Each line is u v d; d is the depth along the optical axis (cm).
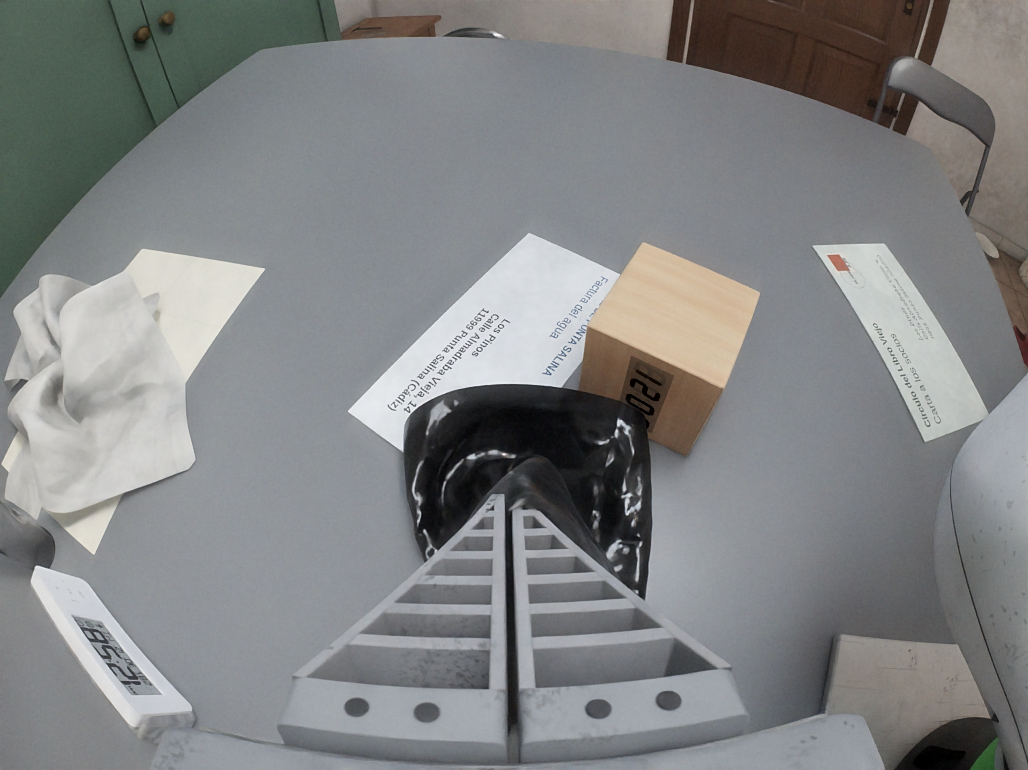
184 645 26.1
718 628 26.7
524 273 41.8
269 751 6.2
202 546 30.0
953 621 11.2
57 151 56.9
